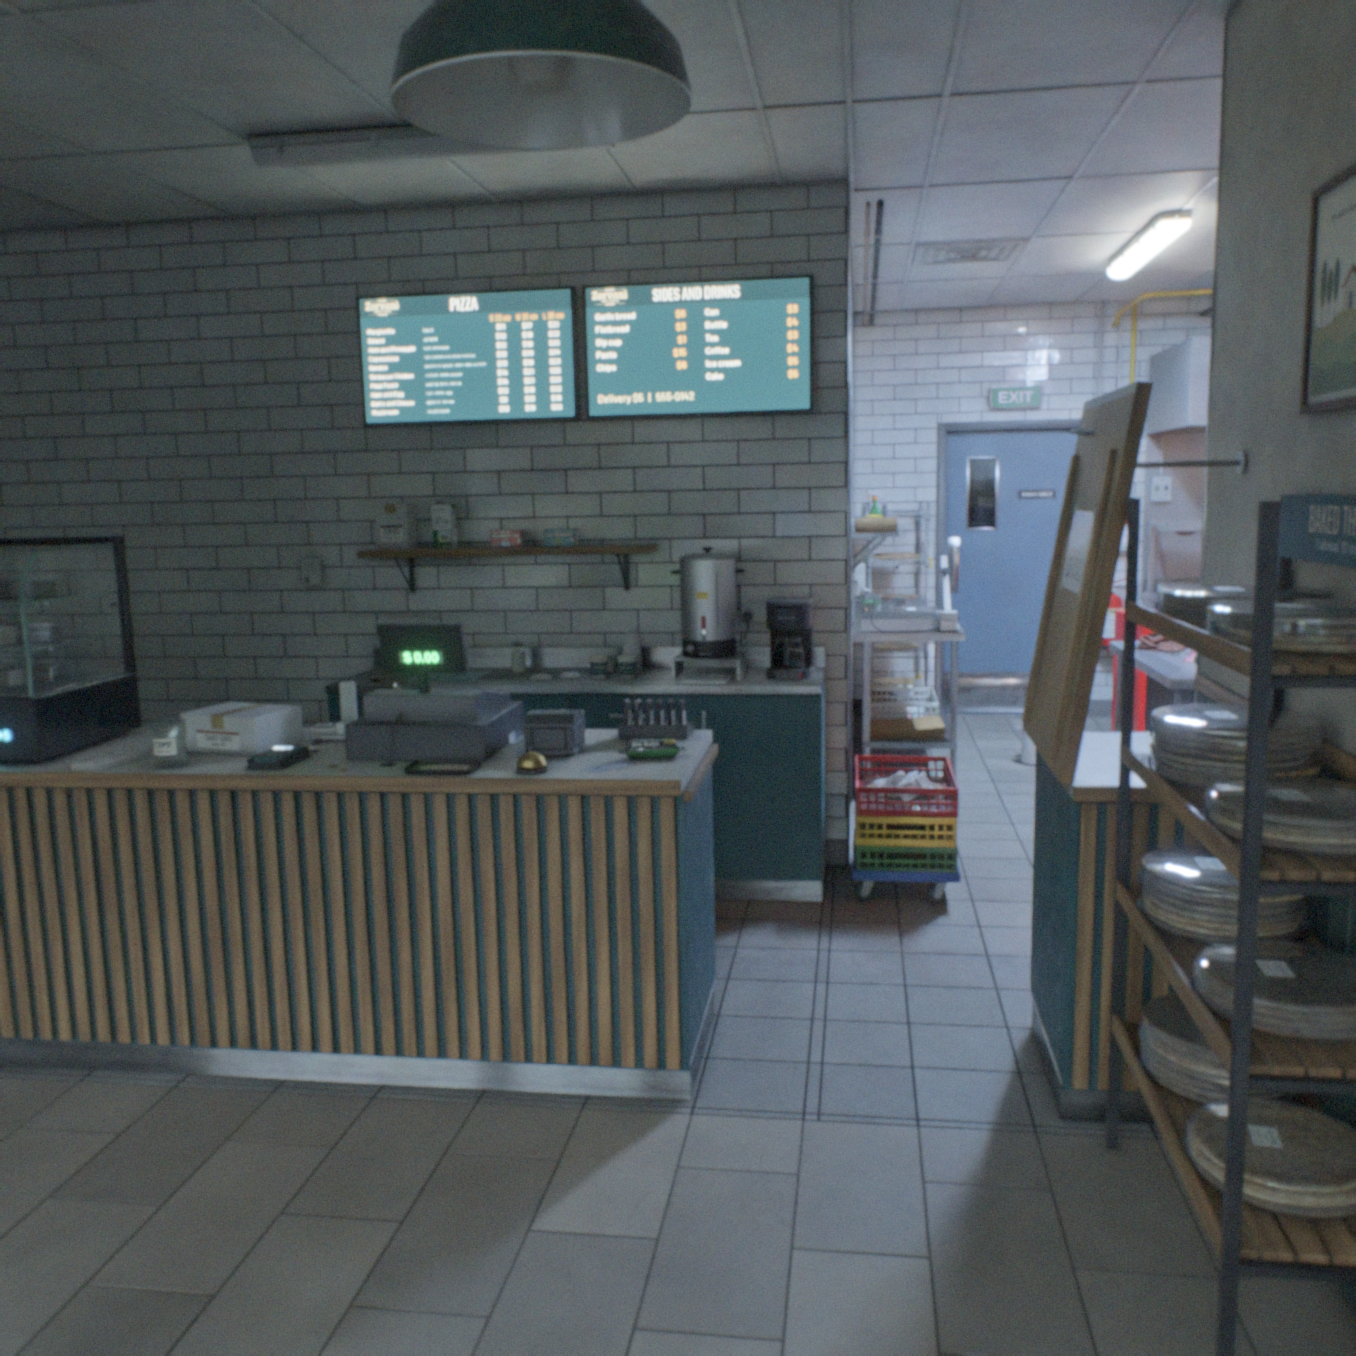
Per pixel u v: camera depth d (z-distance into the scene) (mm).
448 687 5000
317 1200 2928
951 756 6606
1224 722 2600
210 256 5428
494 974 3345
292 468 5526
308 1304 2548
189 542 5654
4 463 5728
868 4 3194
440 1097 3419
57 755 3660
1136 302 7705
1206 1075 2606
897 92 3908
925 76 3762
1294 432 2805
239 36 3320
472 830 3305
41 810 3470
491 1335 2441
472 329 5229
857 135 4370
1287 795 2209
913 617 6674
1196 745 2542
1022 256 6695
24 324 5606
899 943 4504
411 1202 2910
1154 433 8469
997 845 5713
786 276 5008
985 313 8525
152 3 3072
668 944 3257
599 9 1381
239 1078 3558
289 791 3349
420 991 3403
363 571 5553
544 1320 2482
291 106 3914
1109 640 8585
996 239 6222
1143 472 8536
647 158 4604
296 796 3365
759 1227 2780
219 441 5556
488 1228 2799
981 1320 2453
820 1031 3784
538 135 1719
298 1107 3380
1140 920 2717
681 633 5100
